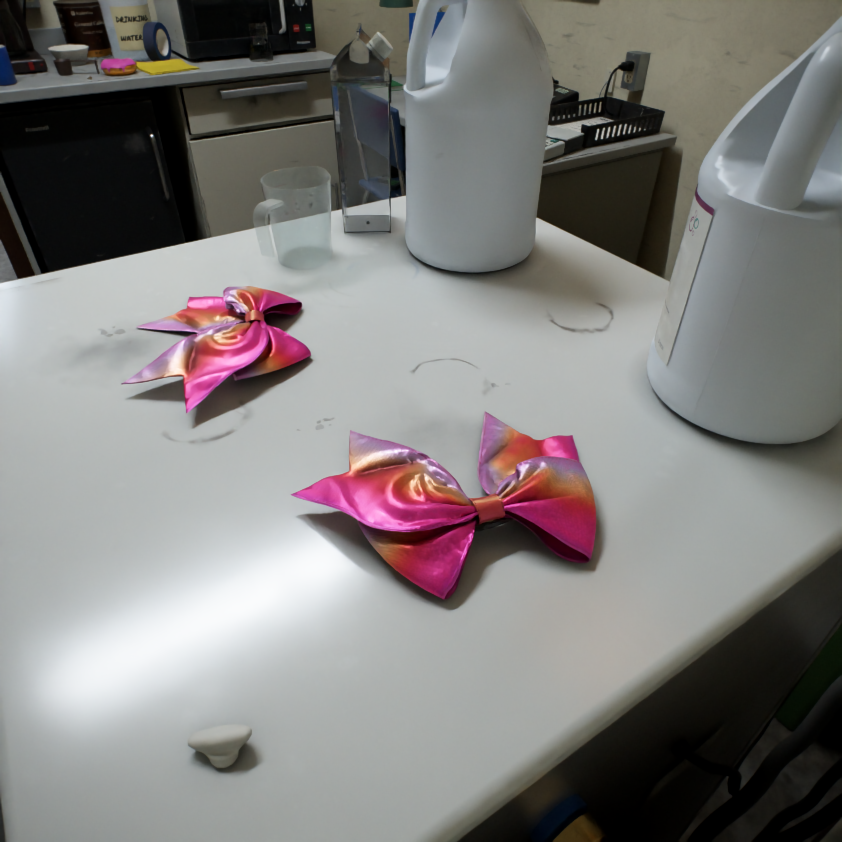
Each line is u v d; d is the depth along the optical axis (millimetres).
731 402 461
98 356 571
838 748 1264
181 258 734
